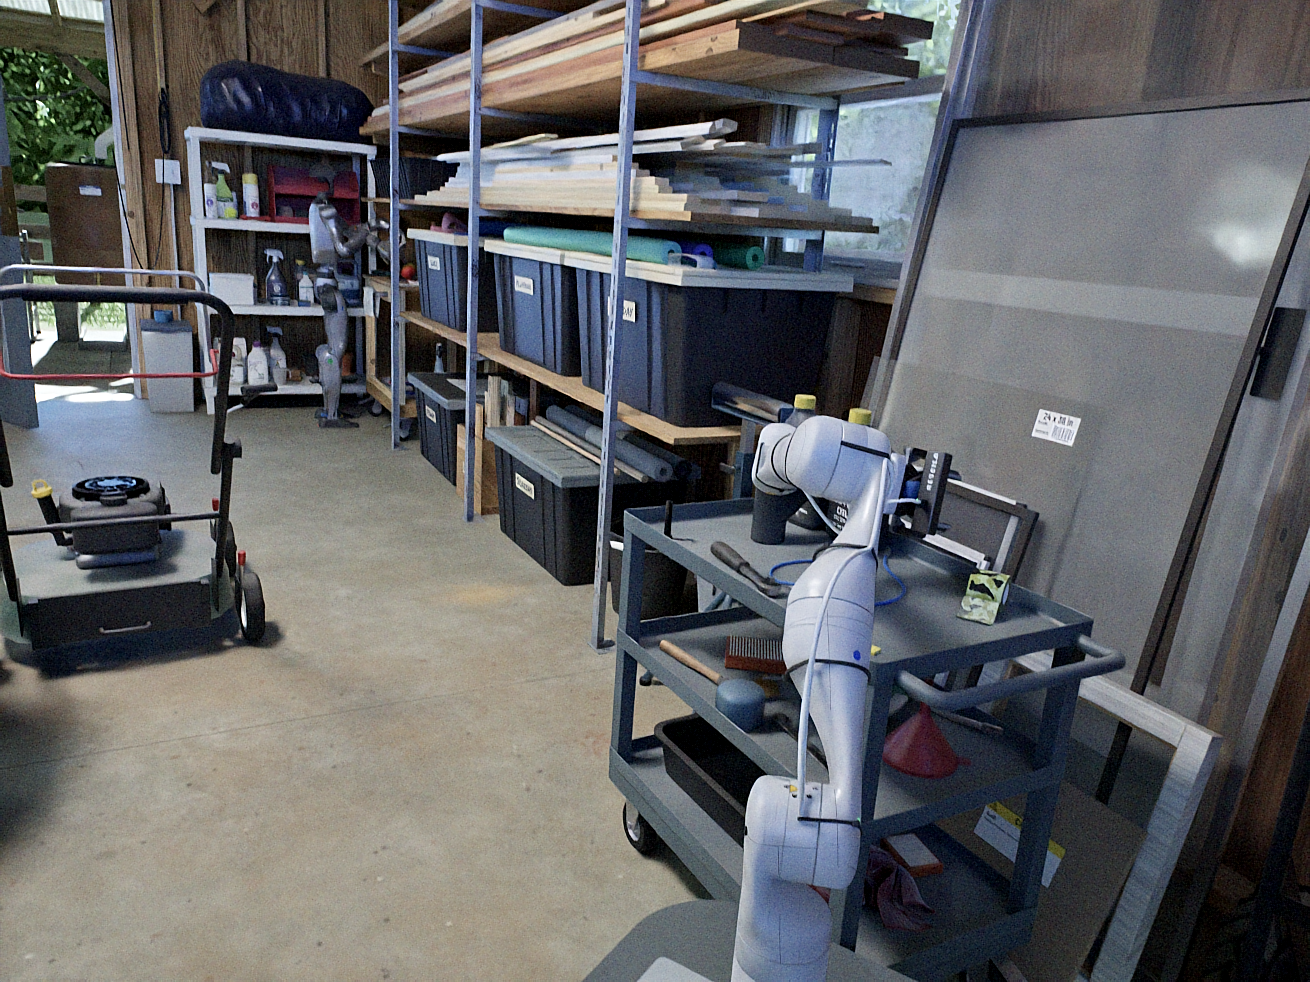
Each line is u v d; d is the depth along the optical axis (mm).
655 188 2317
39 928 1562
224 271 5606
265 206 5614
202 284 1803
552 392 4545
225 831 1823
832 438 1091
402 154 5877
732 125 2329
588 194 2662
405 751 2126
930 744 1403
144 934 1562
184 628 2653
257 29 5370
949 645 1300
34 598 2285
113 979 1471
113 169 7108
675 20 2178
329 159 5702
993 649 1254
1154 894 1479
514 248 3242
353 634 2685
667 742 1738
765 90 2478
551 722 2289
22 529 2092
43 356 6607
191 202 5309
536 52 2933
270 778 1996
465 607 2919
